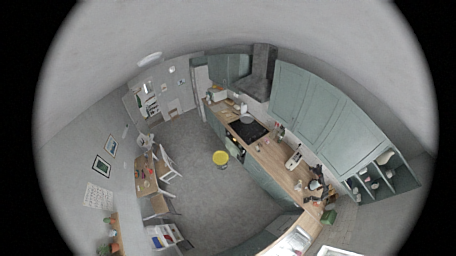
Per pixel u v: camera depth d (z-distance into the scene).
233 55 1.209
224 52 1.796
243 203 1.586
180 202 1.441
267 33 0.359
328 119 0.556
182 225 1.012
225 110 2.118
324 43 0.145
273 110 1.148
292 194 0.926
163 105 2.907
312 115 0.711
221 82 1.897
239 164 2.259
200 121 3.303
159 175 1.419
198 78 2.187
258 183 1.732
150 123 3.258
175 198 1.482
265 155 1.402
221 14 0.143
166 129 3.013
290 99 0.872
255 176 1.731
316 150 0.762
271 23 0.189
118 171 0.572
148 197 1.083
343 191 0.502
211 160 2.312
